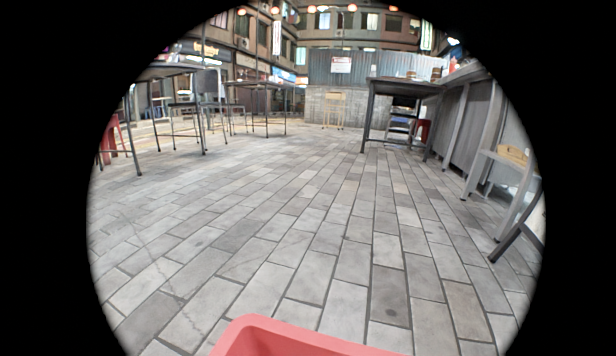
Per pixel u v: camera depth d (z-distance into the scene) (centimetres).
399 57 485.8
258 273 55.7
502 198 130.2
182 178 121.3
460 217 95.9
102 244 59.6
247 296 48.8
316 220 84.0
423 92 219.7
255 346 22.5
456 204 110.9
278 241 70.0
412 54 471.4
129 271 51.4
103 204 85.6
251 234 72.3
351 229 79.6
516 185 109.8
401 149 278.0
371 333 42.1
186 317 41.9
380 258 64.9
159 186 108.1
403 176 153.8
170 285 49.1
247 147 218.6
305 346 19.5
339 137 346.2
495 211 107.0
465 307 48.4
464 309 47.9
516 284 55.2
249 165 153.5
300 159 180.0
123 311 40.1
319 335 19.9
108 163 152.5
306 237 72.5
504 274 59.5
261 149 211.8
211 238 68.6
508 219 70.5
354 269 59.6
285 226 78.6
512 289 53.4
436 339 40.8
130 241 63.3
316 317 45.0
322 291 51.7
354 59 518.8
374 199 108.4
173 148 196.6
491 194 135.0
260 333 20.7
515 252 71.3
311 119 621.8
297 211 90.5
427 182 144.1
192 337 38.1
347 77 547.0
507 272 60.4
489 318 45.1
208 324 41.2
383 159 204.7
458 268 62.1
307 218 85.0
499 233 75.0
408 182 139.8
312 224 80.9
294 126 498.5
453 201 114.7
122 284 47.1
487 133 95.5
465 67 113.0
